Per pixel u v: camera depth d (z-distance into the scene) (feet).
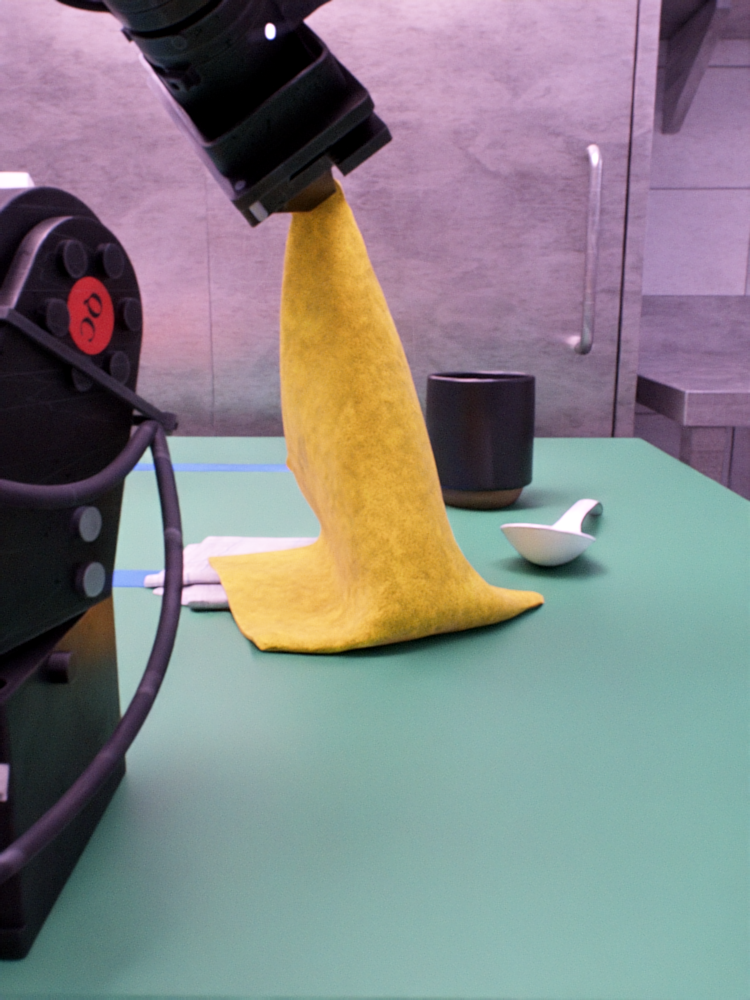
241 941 0.746
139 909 0.785
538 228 3.542
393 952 0.734
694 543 1.927
